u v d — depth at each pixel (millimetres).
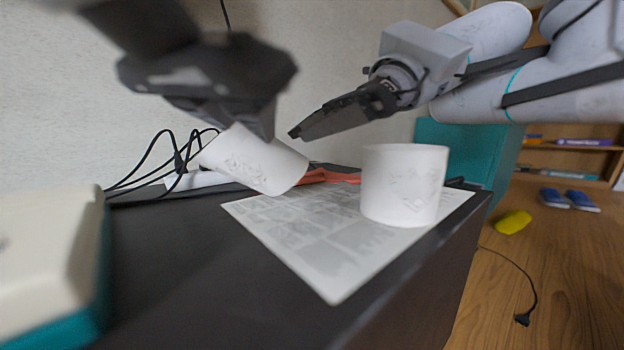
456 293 321
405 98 256
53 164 315
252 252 165
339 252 163
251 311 112
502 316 539
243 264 151
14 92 278
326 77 614
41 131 301
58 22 287
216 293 125
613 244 851
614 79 169
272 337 98
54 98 301
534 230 972
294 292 125
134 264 153
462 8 1052
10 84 275
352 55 660
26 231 113
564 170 1756
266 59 111
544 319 529
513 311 553
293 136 281
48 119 302
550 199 1258
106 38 104
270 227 206
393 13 739
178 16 105
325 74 609
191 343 96
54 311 81
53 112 303
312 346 94
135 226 213
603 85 178
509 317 536
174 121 400
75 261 90
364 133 799
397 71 241
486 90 262
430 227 201
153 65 119
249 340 97
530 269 712
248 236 190
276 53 114
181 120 407
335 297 120
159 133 317
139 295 124
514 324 517
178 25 106
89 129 331
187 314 111
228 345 95
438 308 250
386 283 131
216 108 181
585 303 575
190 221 223
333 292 124
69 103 311
